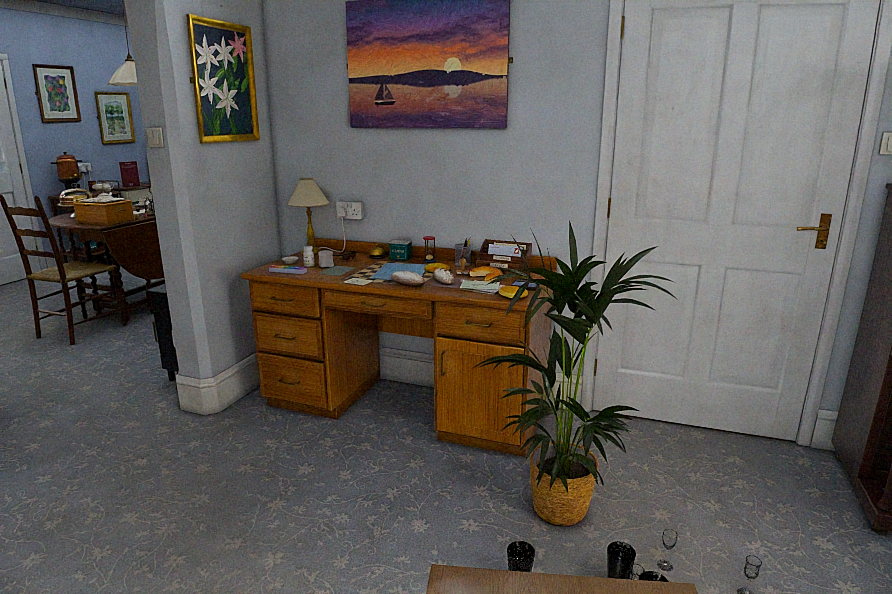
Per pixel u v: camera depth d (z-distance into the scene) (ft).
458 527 6.715
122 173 19.001
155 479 7.558
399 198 9.530
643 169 8.117
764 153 7.502
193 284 8.707
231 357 9.623
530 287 7.789
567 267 6.044
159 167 8.210
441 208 9.321
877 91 6.801
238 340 9.754
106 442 8.417
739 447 8.313
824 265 7.611
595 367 9.151
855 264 7.467
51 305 14.750
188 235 8.485
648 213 8.261
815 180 7.399
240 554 6.252
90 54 18.491
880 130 6.942
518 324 7.374
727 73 7.377
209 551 6.286
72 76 17.955
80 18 17.955
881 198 7.146
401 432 8.787
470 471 7.805
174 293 8.815
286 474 7.717
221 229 9.081
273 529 6.657
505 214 8.977
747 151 7.584
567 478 6.764
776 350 8.156
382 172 9.503
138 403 9.615
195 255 8.606
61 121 17.766
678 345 8.633
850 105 6.988
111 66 19.302
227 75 8.801
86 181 18.922
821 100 7.102
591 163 8.306
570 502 6.504
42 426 8.824
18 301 15.078
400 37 8.665
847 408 7.635
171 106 7.917
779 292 7.923
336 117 9.507
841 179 7.255
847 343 7.772
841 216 7.375
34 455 8.036
